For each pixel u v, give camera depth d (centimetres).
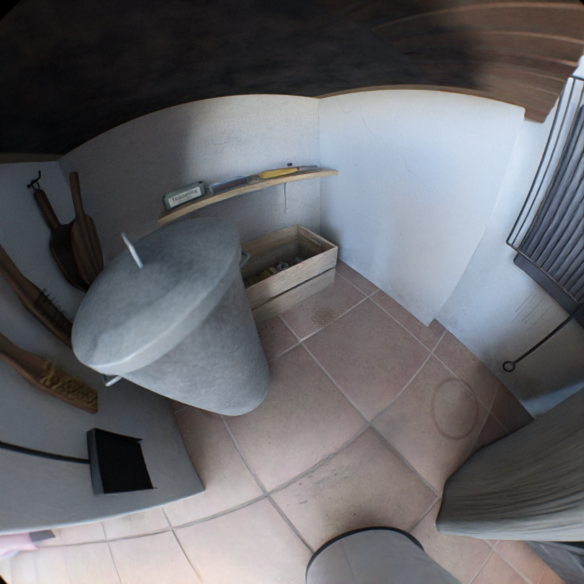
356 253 82.9
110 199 33.1
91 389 16.6
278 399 50.8
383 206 58.0
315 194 82.0
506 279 33.8
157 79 12.2
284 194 72.9
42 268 12.9
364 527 21.8
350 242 82.7
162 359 15.7
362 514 24.8
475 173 25.9
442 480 26.1
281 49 13.5
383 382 52.0
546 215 15.1
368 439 40.4
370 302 75.1
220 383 26.7
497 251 33.9
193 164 44.9
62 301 17.8
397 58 12.4
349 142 52.7
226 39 8.5
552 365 20.6
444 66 9.5
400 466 32.9
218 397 29.2
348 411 47.0
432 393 46.3
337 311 72.9
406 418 42.7
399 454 35.6
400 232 57.5
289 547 19.0
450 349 56.0
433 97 21.3
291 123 52.2
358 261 84.3
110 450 13.0
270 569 13.5
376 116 37.9
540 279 22.0
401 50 9.8
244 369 31.9
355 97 37.6
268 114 45.6
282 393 52.1
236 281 24.9
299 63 19.2
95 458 8.9
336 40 10.7
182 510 23.2
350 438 41.4
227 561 13.9
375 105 35.2
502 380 40.5
